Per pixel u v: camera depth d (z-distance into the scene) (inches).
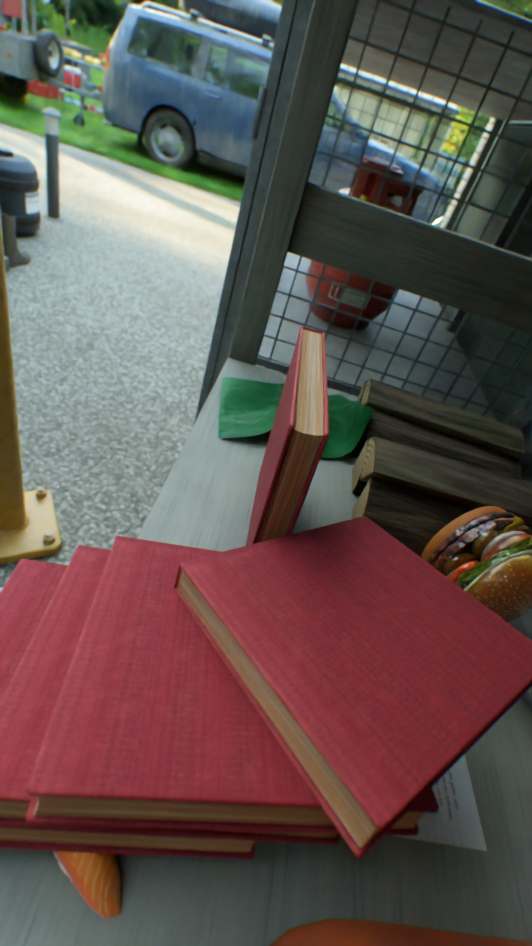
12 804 8.99
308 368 16.01
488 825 13.76
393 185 43.26
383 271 28.17
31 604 13.83
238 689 10.74
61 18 1009.25
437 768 9.00
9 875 10.30
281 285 57.98
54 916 10.00
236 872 11.41
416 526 21.30
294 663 10.48
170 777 8.67
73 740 8.82
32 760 9.33
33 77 233.50
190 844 10.33
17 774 9.05
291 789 9.04
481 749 15.52
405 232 26.70
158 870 11.05
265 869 11.60
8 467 41.48
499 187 64.04
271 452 17.61
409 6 27.89
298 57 27.14
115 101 214.70
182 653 11.24
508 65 33.87
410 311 64.72
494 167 70.10
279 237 27.20
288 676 10.11
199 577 12.33
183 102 210.73
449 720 10.10
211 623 11.80
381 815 7.96
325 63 22.13
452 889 12.31
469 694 10.92
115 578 12.86
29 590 14.25
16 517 45.86
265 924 10.82
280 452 13.39
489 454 26.91
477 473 22.54
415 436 26.57
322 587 13.24
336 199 26.16
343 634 11.72
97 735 9.01
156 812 8.74
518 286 27.61
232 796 8.65
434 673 11.26
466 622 13.40
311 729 9.10
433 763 9.08
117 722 9.33
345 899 11.56
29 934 9.67
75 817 8.60
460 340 61.31
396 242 27.09
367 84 462.44
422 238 26.76
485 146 70.78
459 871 12.67
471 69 40.01
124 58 204.85
